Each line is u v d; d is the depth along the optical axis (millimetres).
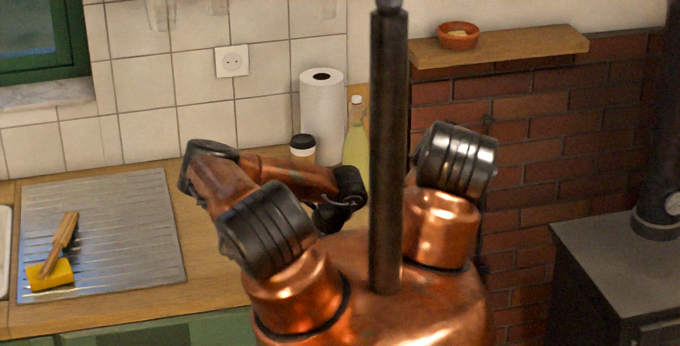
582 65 2728
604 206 2998
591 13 2687
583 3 2666
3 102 2443
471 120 2733
